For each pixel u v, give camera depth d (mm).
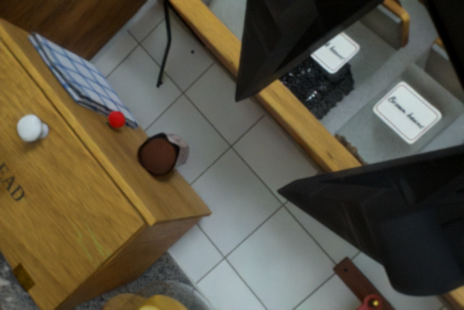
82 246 527
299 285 752
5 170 563
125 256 572
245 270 779
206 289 794
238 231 789
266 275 769
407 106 561
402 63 753
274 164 785
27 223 548
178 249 815
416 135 551
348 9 125
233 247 789
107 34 883
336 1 127
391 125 563
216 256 795
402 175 130
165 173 637
